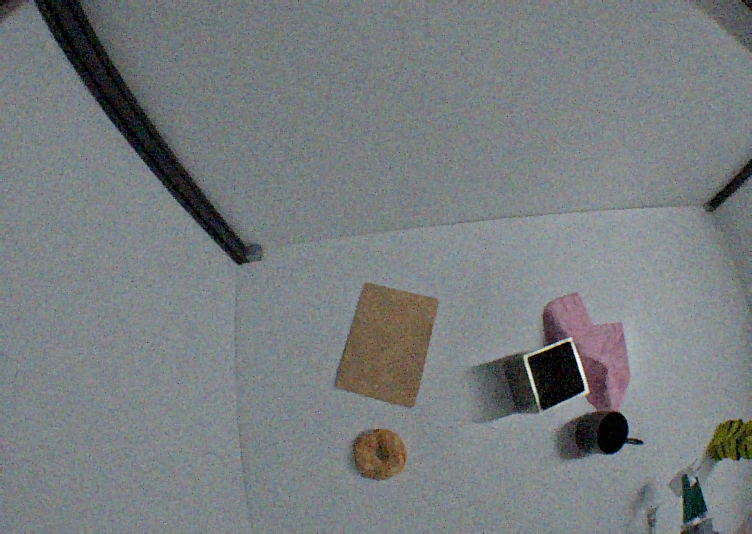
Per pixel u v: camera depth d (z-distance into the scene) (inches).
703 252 23.97
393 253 25.47
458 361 21.83
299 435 20.19
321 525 17.41
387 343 22.47
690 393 18.36
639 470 16.59
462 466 18.80
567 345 18.34
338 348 22.64
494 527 16.63
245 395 21.40
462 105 14.92
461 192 22.36
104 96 9.13
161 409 12.52
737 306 20.82
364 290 24.16
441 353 22.14
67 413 6.74
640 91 12.81
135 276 12.48
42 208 6.77
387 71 12.70
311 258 25.63
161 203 15.13
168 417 12.90
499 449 19.06
